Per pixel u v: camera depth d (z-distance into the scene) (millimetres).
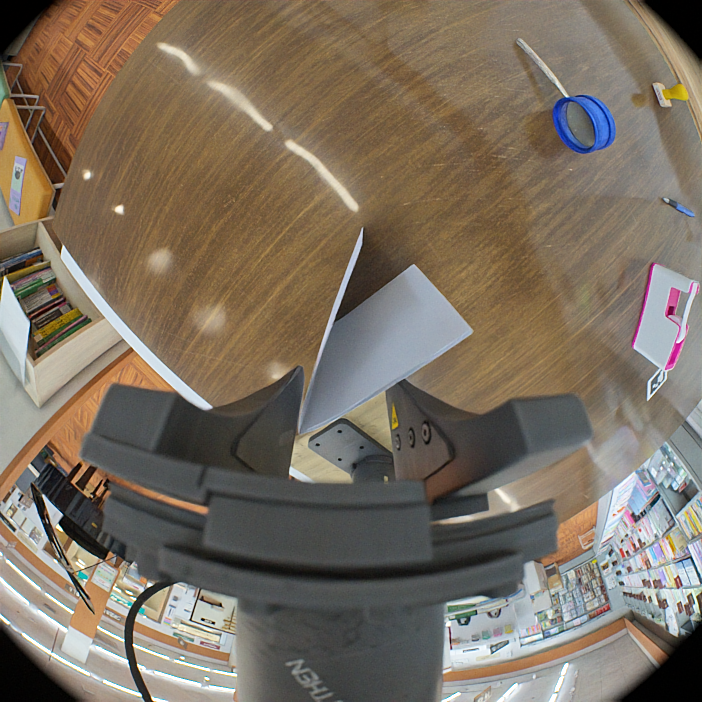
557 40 88
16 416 389
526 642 3153
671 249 174
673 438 741
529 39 101
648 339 217
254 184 210
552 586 3339
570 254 214
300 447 341
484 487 57
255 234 233
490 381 294
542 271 228
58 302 635
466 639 1504
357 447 320
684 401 308
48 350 501
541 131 159
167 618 4260
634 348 250
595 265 214
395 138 185
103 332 771
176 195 212
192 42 121
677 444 689
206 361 305
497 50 120
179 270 251
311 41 136
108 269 250
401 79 155
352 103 171
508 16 88
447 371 291
